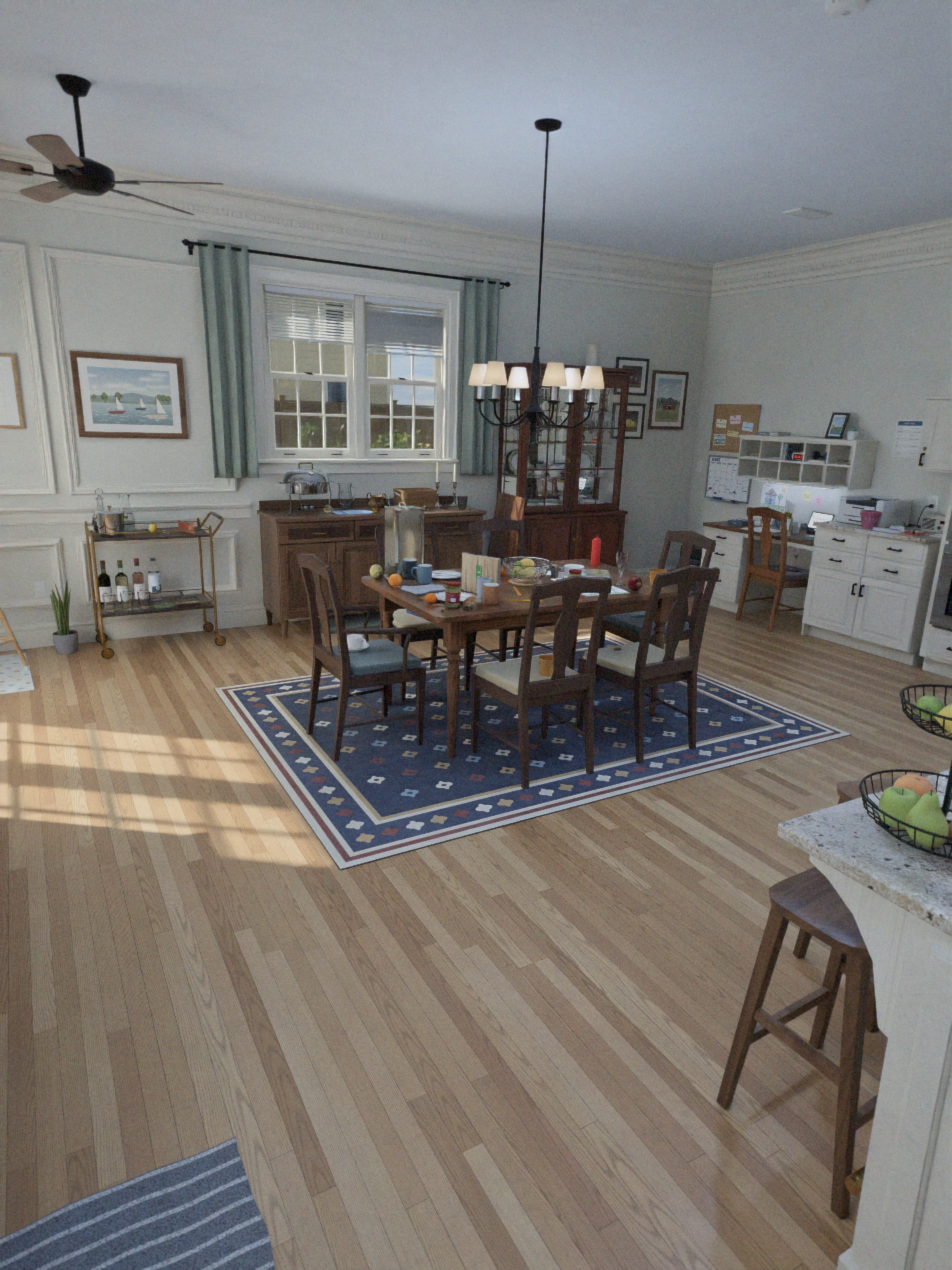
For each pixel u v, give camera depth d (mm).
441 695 4836
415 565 4402
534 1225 1750
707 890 2965
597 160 4386
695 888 2974
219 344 5522
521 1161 1890
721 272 7418
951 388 5849
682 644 6102
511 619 3953
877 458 6385
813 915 1770
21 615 5431
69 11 2968
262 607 6218
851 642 6166
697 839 3314
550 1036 2256
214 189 5254
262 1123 1966
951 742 4421
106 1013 2296
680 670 4053
